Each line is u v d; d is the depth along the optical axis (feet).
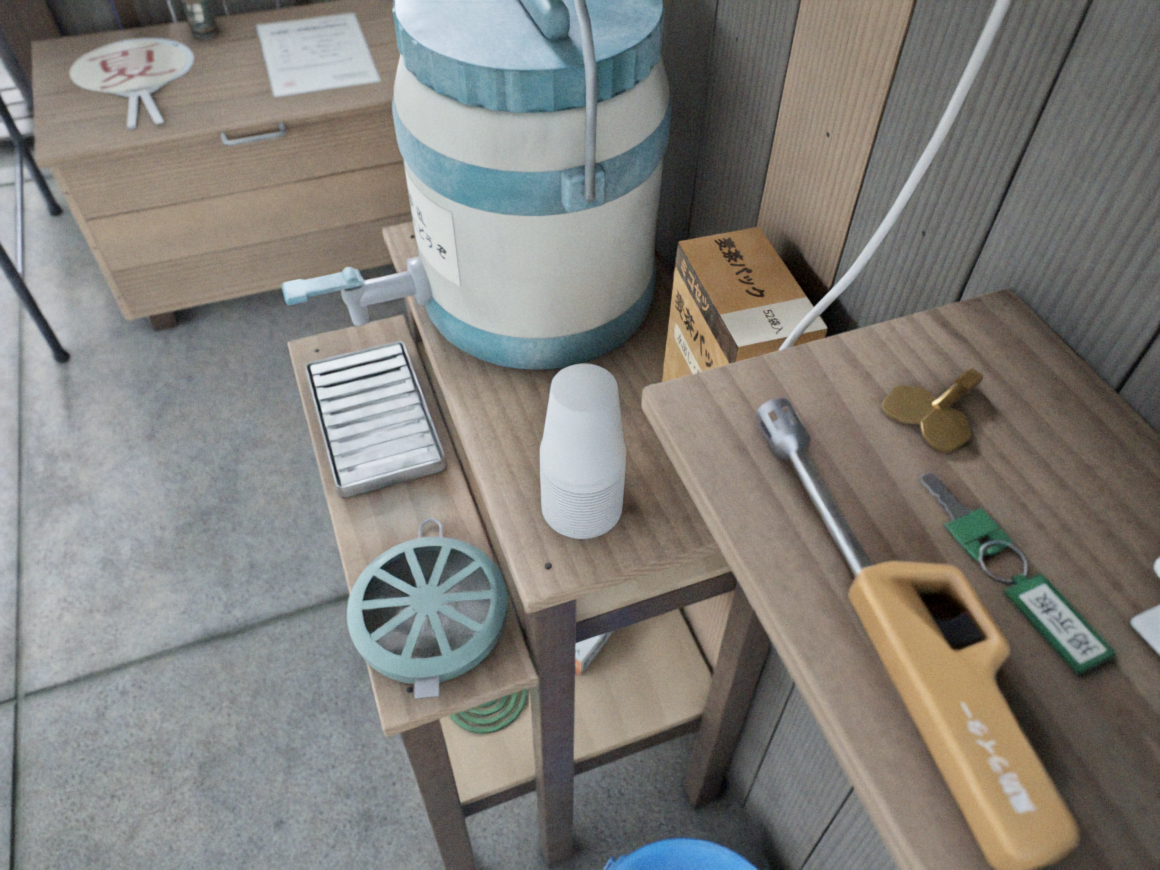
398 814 4.745
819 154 2.356
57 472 6.104
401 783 4.844
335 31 6.773
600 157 2.555
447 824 3.652
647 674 4.281
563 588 2.590
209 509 5.933
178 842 4.651
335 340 3.859
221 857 4.608
